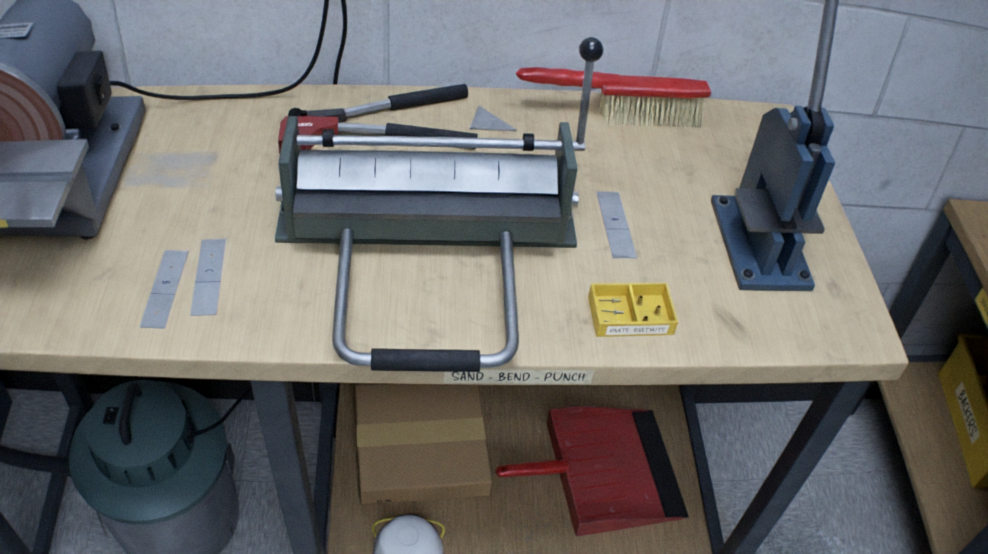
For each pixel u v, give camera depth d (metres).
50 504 1.572
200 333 0.925
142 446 1.366
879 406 1.936
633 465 1.583
